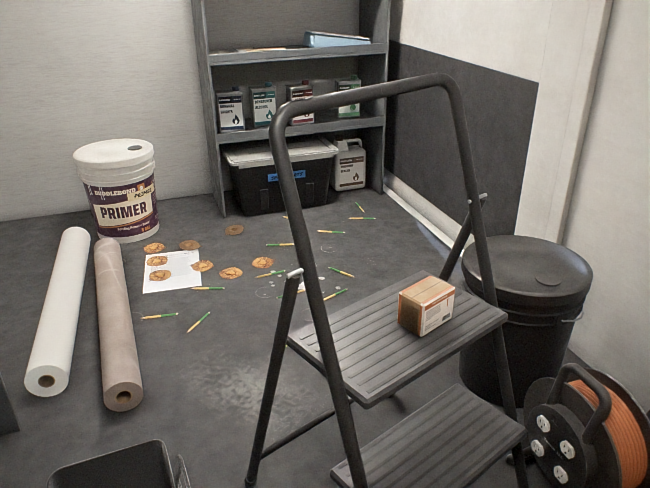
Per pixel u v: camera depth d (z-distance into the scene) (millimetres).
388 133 2786
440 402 1165
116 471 1103
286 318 870
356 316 1044
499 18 1833
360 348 958
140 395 1473
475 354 1458
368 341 976
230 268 2143
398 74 2578
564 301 1283
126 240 2347
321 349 852
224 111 2454
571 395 1109
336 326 1017
